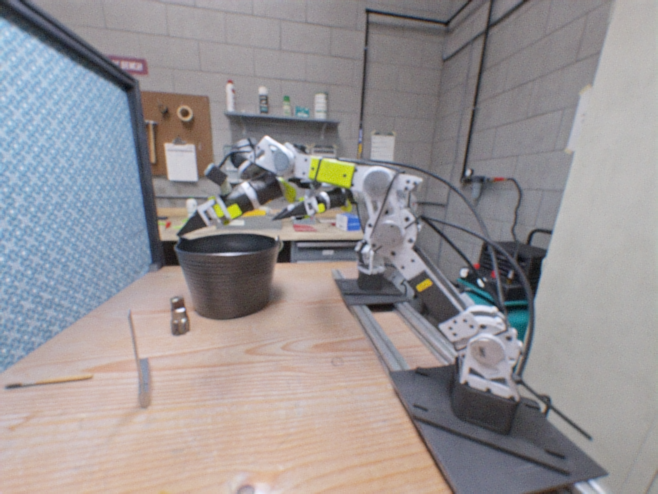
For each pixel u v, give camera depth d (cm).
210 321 76.4
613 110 71.3
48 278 65.2
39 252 62.9
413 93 217.5
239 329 72.7
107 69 84.2
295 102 203.7
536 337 93.7
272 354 62.5
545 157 133.0
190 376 54.6
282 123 204.5
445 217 213.7
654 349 63.9
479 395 37.9
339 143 217.7
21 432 41.6
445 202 215.0
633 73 67.1
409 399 45.0
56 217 67.8
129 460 38.0
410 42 206.7
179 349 63.3
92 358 59.1
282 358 61.2
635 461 67.3
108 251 88.3
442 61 214.7
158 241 117.0
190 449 39.8
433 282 38.1
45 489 34.1
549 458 34.8
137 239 106.5
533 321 33.6
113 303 85.5
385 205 38.7
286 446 40.7
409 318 75.4
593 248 76.2
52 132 67.0
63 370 55.2
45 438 40.8
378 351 62.4
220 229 155.4
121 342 65.3
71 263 72.5
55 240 67.4
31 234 60.9
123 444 40.2
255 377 54.9
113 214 91.3
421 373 50.4
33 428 42.3
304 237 155.7
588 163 77.2
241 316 78.9
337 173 41.3
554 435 38.2
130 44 176.7
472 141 183.7
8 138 56.0
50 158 66.3
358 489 35.2
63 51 70.9
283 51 193.3
